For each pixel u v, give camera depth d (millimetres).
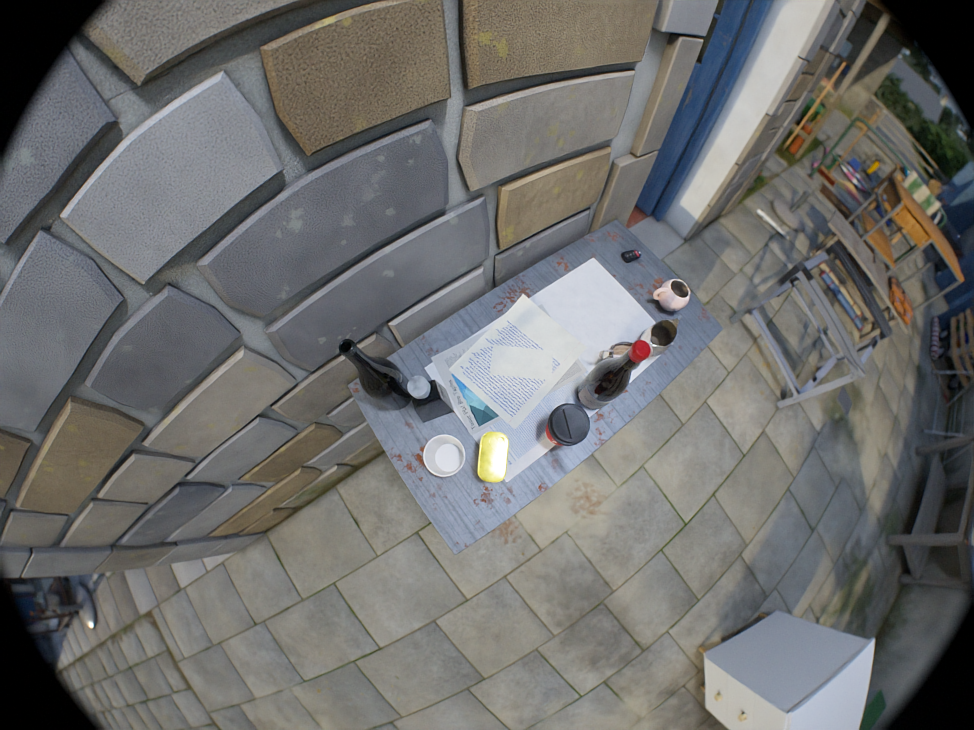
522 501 687
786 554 1239
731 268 1854
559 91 415
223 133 207
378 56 240
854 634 935
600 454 1481
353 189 379
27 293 117
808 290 1112
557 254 901
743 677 728
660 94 519
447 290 749
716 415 1533
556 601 1256
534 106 422
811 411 1513
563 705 1054
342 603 1239
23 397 151
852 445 1416
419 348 808
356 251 477
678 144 1413
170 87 138
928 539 755
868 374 1585
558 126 488
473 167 476
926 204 1184
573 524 1378
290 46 179
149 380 345
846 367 1608
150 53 94
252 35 153
